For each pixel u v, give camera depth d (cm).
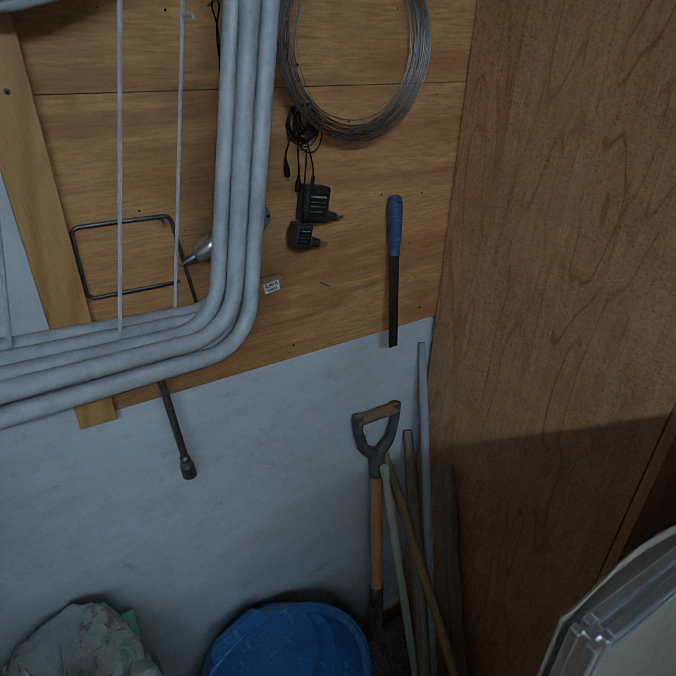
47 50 62.2
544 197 87.6
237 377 101.4
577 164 81.0
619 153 75.0
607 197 78.2
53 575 99.7
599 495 93.6
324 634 145.0
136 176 73.7
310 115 83.2
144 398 90.7
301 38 77.0
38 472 88.3
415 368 129.2
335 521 141.0
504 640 130.5
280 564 136.7
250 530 124.1
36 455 86.8
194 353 64.8
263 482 118.9
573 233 84.7
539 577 113.2
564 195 84.3
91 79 65.8
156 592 116.8
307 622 146.6
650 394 80.3
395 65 87.0
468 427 121.2
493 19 87.4
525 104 86.2
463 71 94.7
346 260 100.3
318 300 101.1
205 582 124.1
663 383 78.0
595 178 79.0
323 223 93.7
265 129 59.7
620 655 52.4
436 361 125.3
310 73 80.1
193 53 70.5
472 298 109.0
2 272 50.8
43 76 63.1
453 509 128.9
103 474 95.3
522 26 83.1
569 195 83.5
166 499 106.0
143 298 82.4
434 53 89.9
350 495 139.2
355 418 122.6
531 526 111.2
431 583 135.5
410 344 124.0
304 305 99.9
